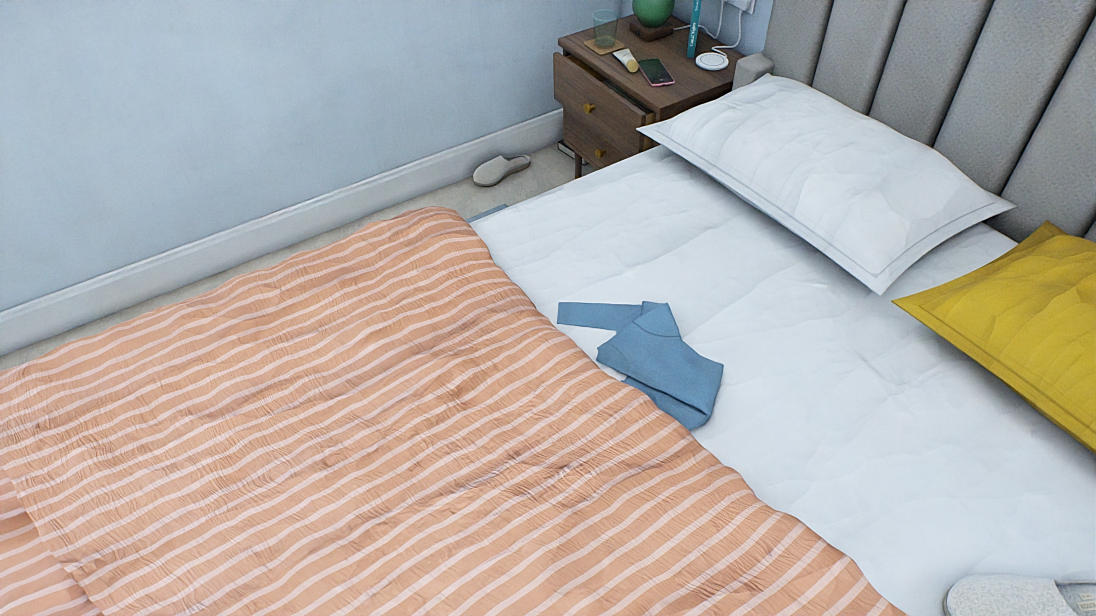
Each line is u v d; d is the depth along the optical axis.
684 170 1.789
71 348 1.316
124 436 1.192
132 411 1.228
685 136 1.725
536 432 1.179
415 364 1.286
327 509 1.094
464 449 1.165
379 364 1.284
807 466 1.207
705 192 1.727
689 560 1.024
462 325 1.354
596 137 2.424
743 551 1.031
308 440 1.177
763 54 2.041
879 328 1.416
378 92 2.377
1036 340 1.215
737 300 1.477
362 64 2.288
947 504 1.154
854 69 1.806
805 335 1.407
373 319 1.347
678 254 1.576
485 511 1.089
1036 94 1.470
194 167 2.191
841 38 1.801
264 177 2.336
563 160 2.848
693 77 2.164
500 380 1.245
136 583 1.022
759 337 1.406
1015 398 1.294
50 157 1.957
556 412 1.206
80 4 1.788
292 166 2.367
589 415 1.190
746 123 1.643
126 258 2.245
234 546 1.054
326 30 2.161
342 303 1.387
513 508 1.087
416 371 1.272
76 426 1.209
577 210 1.689
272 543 1.059
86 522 1.082
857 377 1.334
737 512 1.062
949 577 1.073
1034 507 1.148
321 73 2.232
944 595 1.055
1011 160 1.579
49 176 1.984
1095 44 1.345
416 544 1.048
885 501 1.160
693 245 1.596
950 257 1.553
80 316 2.260
